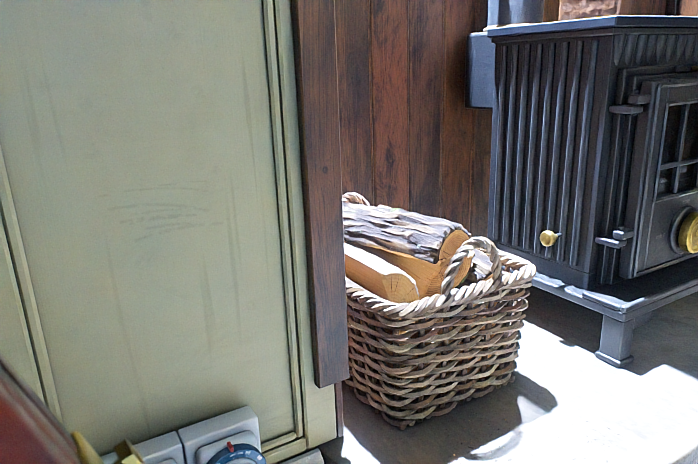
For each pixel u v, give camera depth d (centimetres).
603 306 87.7
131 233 53.3
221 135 55.6
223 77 54.3
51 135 47.8
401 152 120.9
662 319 103.0
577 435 72.1
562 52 87.8
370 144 116.2
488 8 116.1
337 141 59.8
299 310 64.2
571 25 84.5
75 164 49.4
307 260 62.7
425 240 73.1
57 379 53.0
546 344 95.4
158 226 54.5
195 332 59.3
